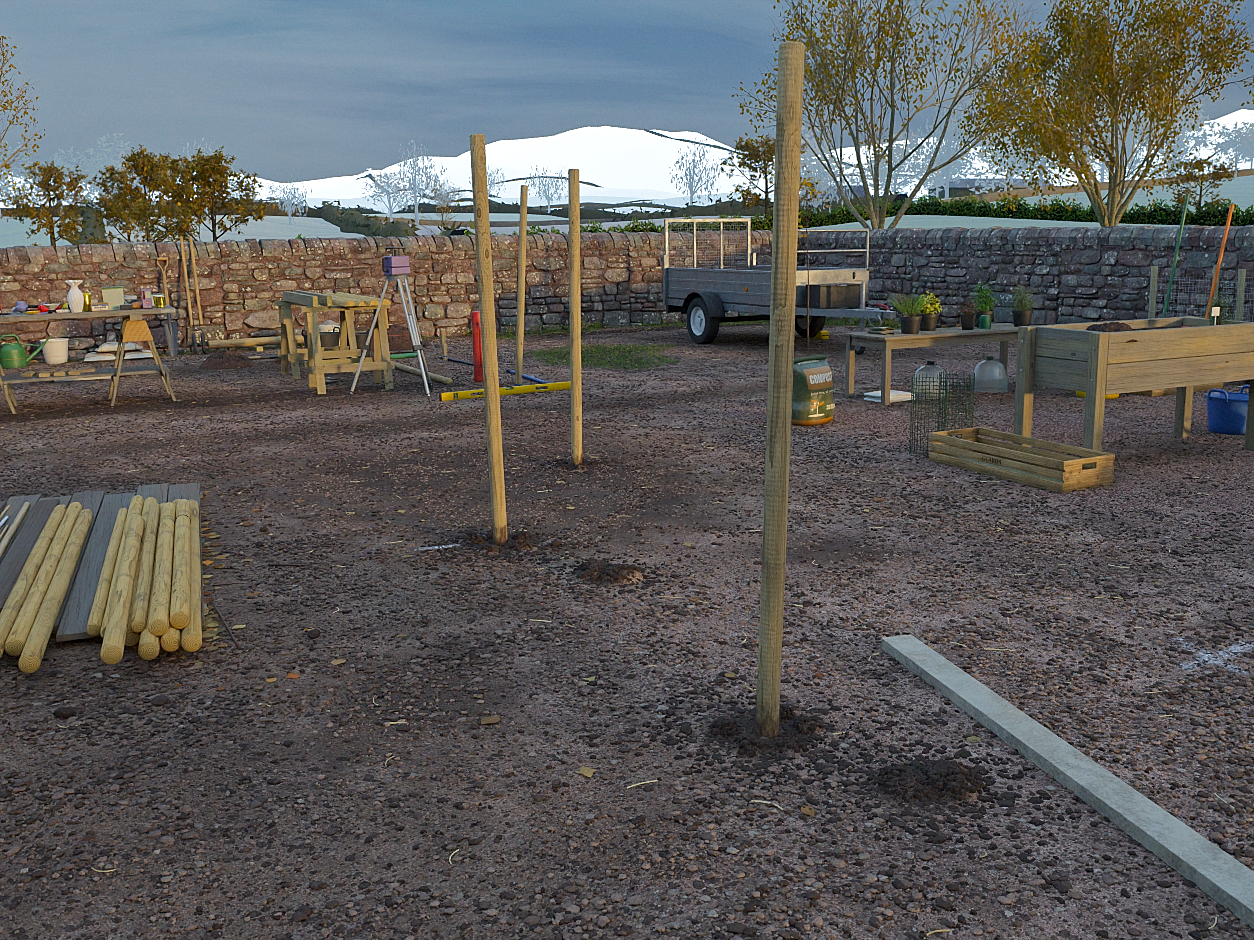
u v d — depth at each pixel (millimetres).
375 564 4466
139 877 2255
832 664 3352
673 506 5346
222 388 9927
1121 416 7688
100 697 3164
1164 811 2381
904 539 4702
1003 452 5776
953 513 5096
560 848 2362
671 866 2287
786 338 2671
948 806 2490
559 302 15542
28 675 3322
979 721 2929
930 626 3661
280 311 10587
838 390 9139
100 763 2761
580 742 2863
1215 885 2107
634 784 2628
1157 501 5259
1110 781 2522
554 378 10211
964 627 3644
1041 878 2199
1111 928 2036
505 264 15059
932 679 3164
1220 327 6105
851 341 8618
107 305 8819
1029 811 2470
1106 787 2495
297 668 3383
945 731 2883
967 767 2630
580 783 2646
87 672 3361
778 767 2705
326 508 5408
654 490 5656
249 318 13665
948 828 2409
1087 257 12404
